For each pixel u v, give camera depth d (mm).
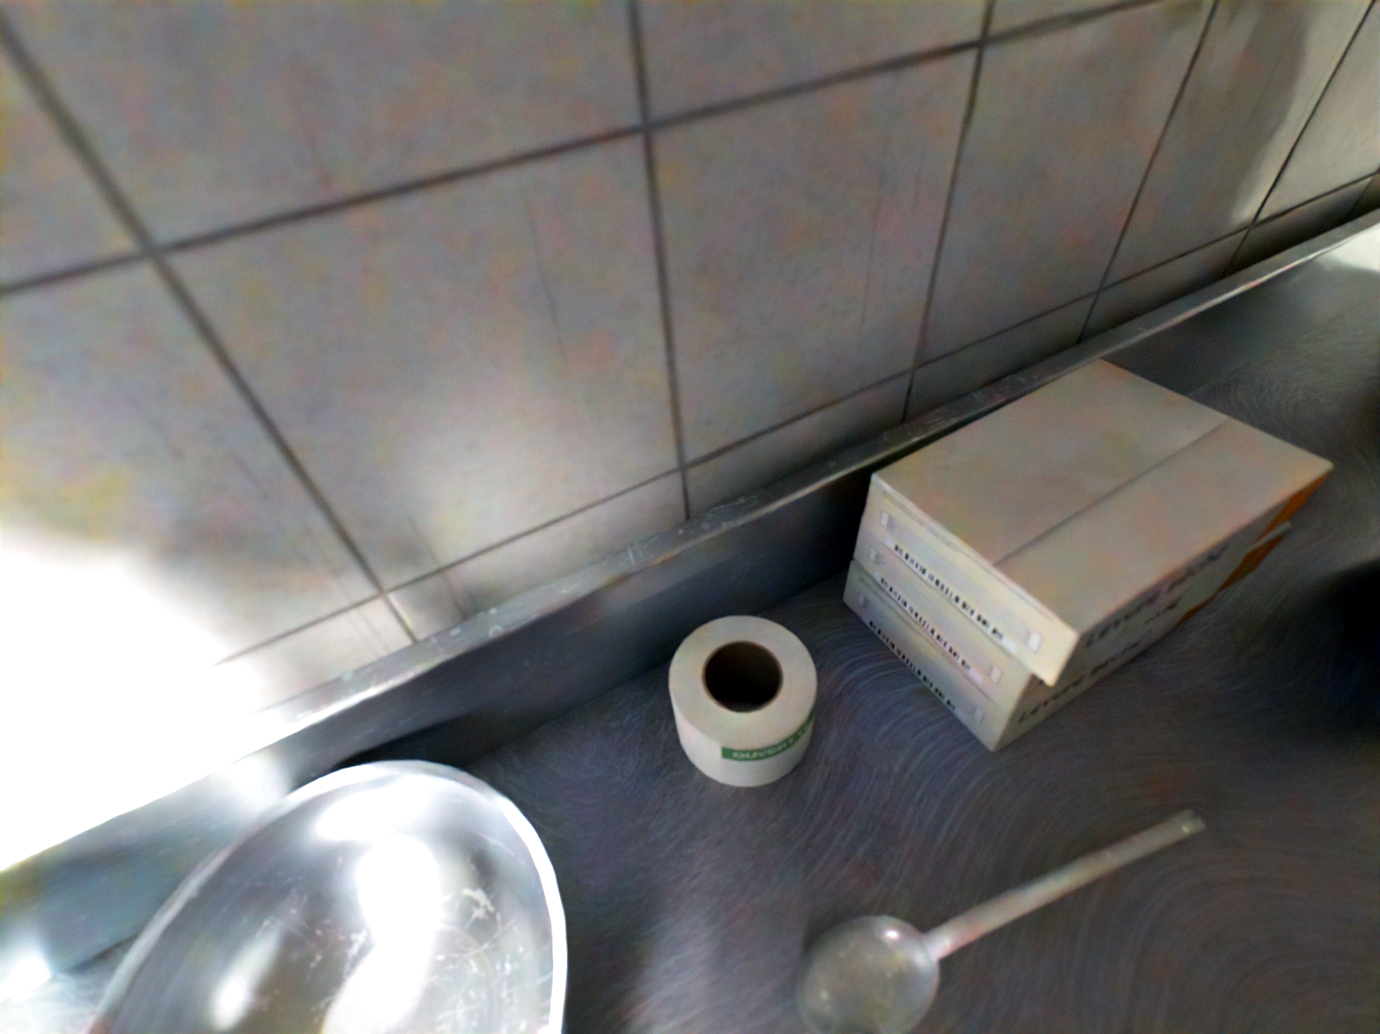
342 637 282
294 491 231
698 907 279
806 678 302
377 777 264
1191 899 264
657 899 283
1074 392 337
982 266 334
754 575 355
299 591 257
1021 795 299
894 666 353
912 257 306
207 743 260
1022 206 321
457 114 185
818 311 299
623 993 260
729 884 285
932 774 310
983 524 278
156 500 210
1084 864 262
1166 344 422
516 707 325
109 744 259
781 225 260
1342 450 435
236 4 151
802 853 291
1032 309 378
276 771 271
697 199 236
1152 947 254
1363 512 396
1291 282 456
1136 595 250
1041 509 281
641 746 334
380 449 237
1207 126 352
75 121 151
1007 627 269
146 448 200
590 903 285
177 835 266
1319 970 244
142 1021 222
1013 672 279
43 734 243
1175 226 397
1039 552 268
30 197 154
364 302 204
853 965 258
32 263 162
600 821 309
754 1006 253
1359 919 254
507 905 276
